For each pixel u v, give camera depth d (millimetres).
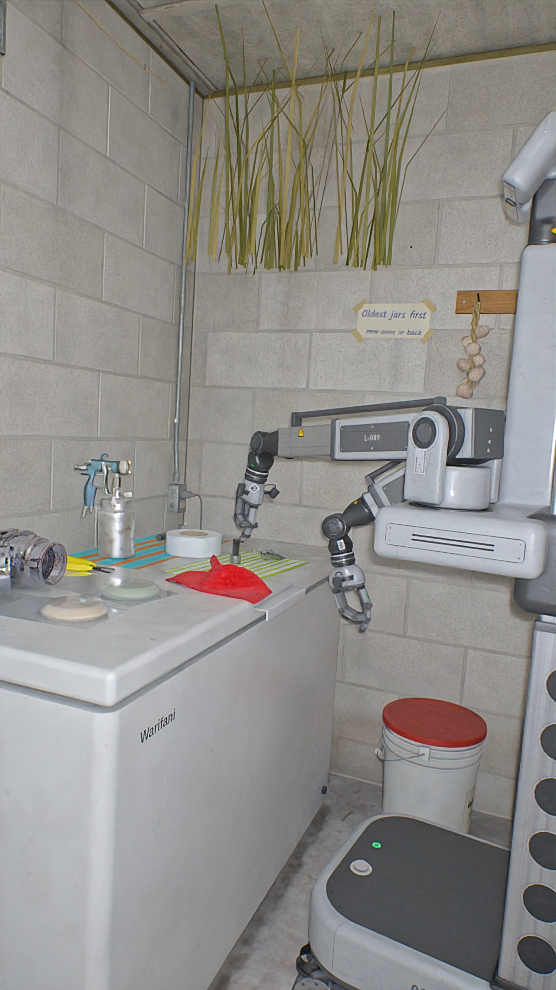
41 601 1309
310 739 1938
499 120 2038
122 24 1946
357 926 1316
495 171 2053
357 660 2343
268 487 2419
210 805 1331
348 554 1627
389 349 2216
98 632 1141
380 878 1461
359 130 2198
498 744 2183
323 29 1972
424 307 2161
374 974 1277
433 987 1220
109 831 1006
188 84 2320
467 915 1364
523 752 1143
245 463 2446
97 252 1941
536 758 1132
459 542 1086
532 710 1130
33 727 1024
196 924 1324
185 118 2303
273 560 1850
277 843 1749
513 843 1161
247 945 1590
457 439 1132
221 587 1476
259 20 1947
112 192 1978
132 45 1998
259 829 1610
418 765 1930
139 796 1072
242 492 1710
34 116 1665
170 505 2431
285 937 1623
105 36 1882
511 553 1047
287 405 2368
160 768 1127
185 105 2295
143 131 2088
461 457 1151
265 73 2236
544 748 1125
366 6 1853
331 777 2389
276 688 1624
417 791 1948
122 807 1027
